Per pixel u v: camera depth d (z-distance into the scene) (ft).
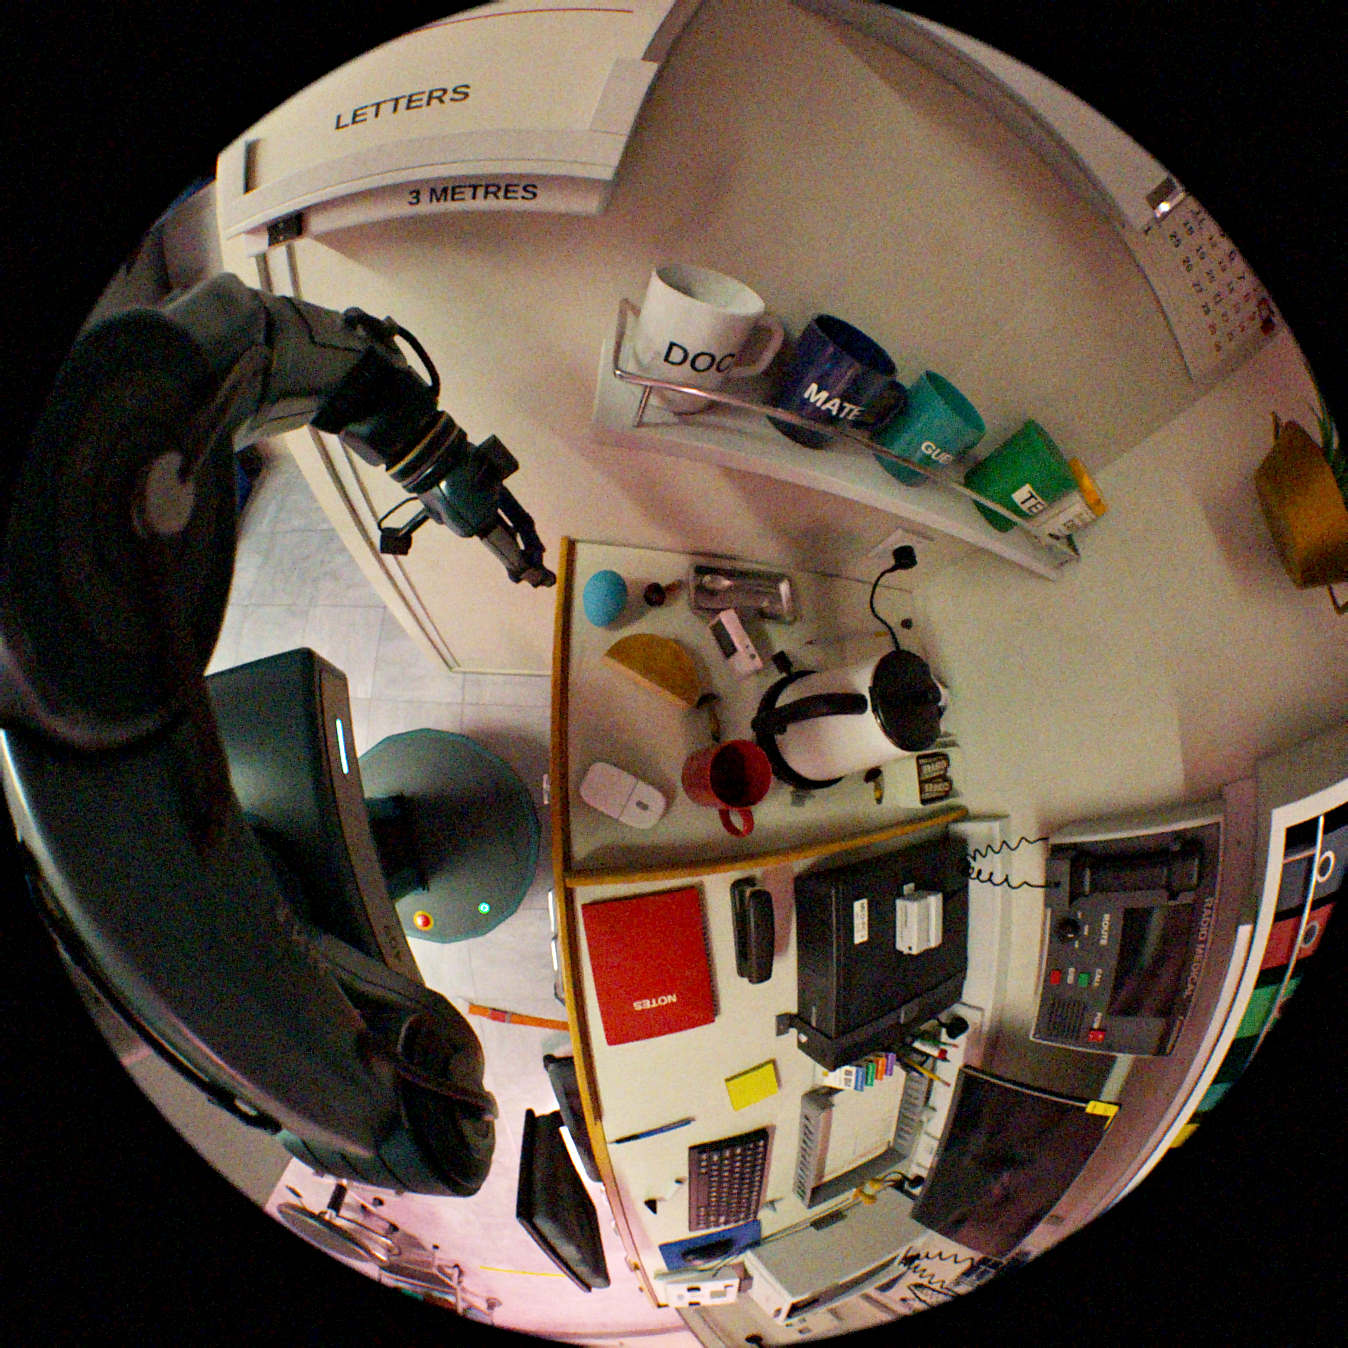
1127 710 1.209
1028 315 0.691
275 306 0.182
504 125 0.226
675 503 1.742
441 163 0.258
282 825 0.599
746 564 2.231
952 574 2.302
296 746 0.663
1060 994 0.961
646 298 0.673
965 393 1.072
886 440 1.067
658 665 1.789
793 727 1.733
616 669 1.797
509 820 2.893
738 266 0.746
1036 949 1.391
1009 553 1.355
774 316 0.896
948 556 2.190
